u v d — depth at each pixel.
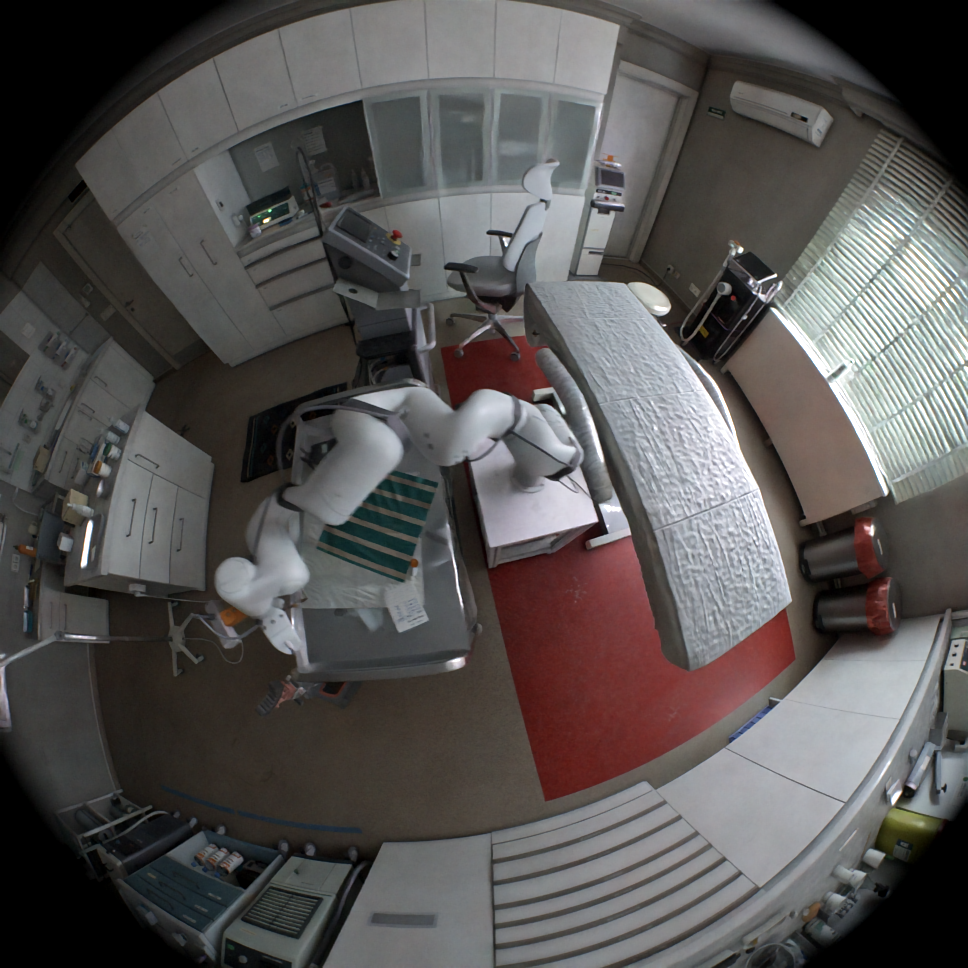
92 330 0.947
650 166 1.600
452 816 0.954
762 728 0.913
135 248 0.608
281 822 0.800
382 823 0.903
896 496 0.787
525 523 0.856
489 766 1.078
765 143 0.645
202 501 1.375
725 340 1.691
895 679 0.449
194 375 1.968
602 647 1.308
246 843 0.596
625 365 1.038
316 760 1.015
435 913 0.407
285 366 1.935
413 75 0.544
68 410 0.819
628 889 0.395
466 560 1.455
